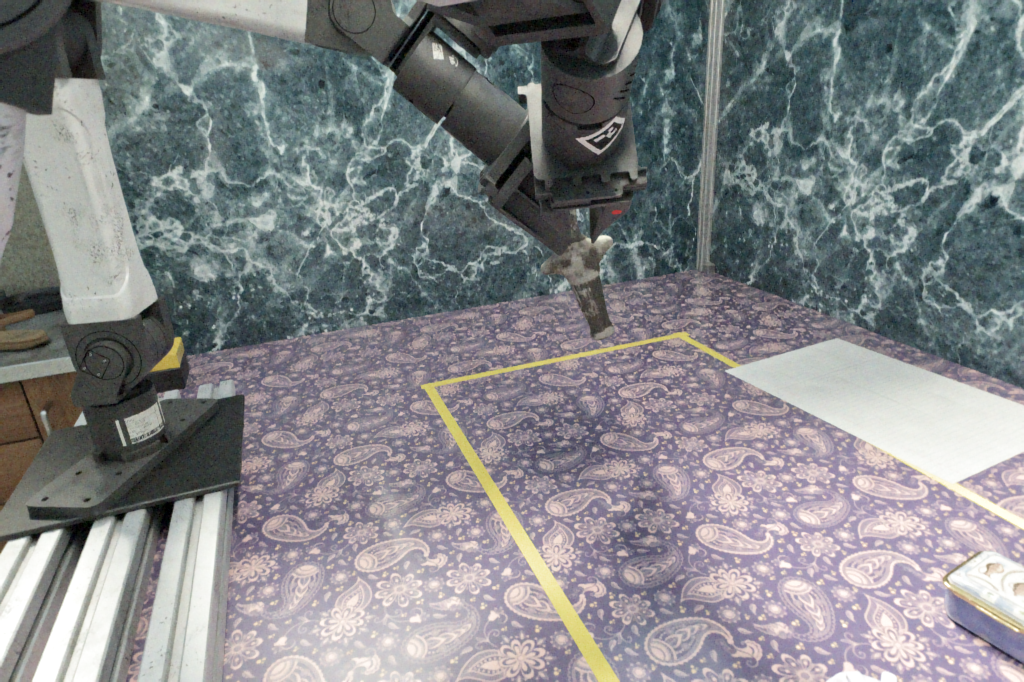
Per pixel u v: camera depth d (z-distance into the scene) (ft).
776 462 2.095
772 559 1.681
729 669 1.378
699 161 3.957
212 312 3.251
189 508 1.814
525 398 2.623
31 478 1.973
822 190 3.199
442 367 2.964
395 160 3.317
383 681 1.399
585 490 2.011
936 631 1.440
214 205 3.091
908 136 2.720
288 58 2.994
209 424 2.240
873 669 1.359
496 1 1.031
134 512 1.810
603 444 2.258
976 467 2.005
